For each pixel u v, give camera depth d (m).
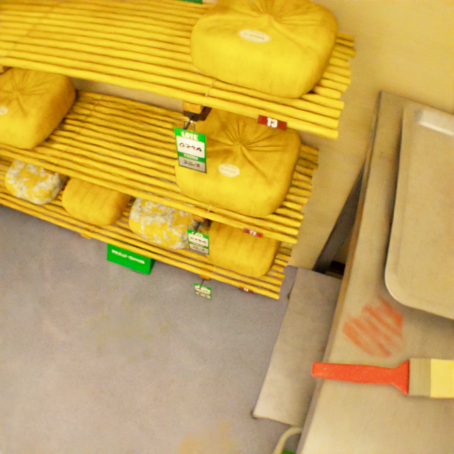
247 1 0.555
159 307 1.464
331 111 0.545
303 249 1.420
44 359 1.352
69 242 1.583
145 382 1.330
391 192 0.637
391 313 0.539
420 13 0.601
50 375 1.325
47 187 1.137
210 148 0.793
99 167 0.879
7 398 1.271
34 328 1.406
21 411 1.253
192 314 1.454
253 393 1.321
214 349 1.394
